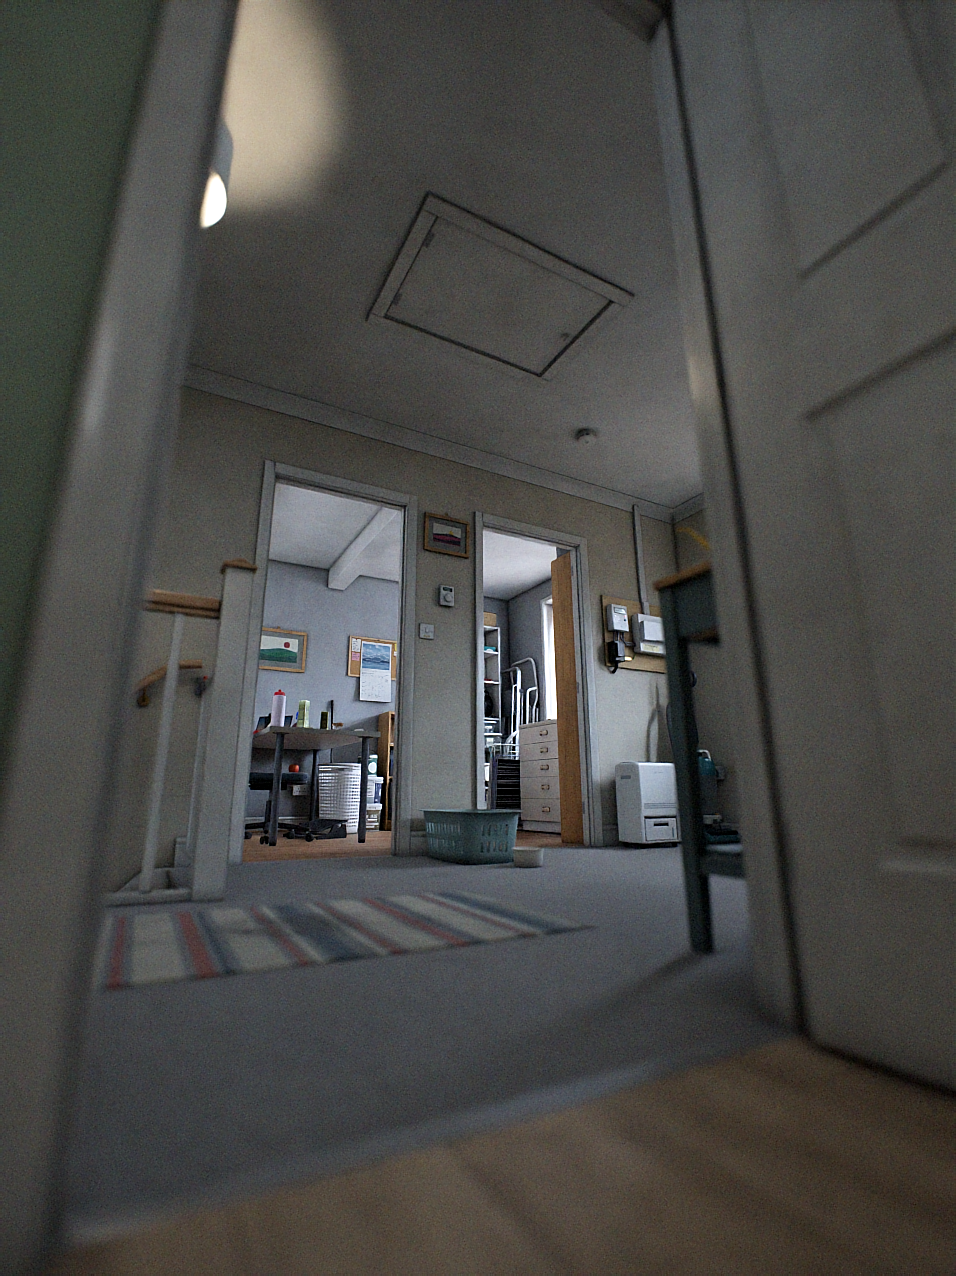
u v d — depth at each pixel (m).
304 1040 0.768
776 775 0.872
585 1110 0.595
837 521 0.798
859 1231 0.420
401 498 3.559
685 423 3.557
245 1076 0.667
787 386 0.883
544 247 2.403
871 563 0.749
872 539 0.751
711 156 1.075
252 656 2.943
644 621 4.132
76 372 0.511
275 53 1.752
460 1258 0.401
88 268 0.535
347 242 2.380
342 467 3.431
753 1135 0.546
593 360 3.040
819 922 0.749
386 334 2.866
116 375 0.512
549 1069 0.686
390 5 1.642
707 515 1.044
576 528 4.197
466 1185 0.479
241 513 3.091
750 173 0.990
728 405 1.031
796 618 0.828
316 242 2.378
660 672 4.252
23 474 0.475
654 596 4.416
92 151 0.562
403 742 3.219
